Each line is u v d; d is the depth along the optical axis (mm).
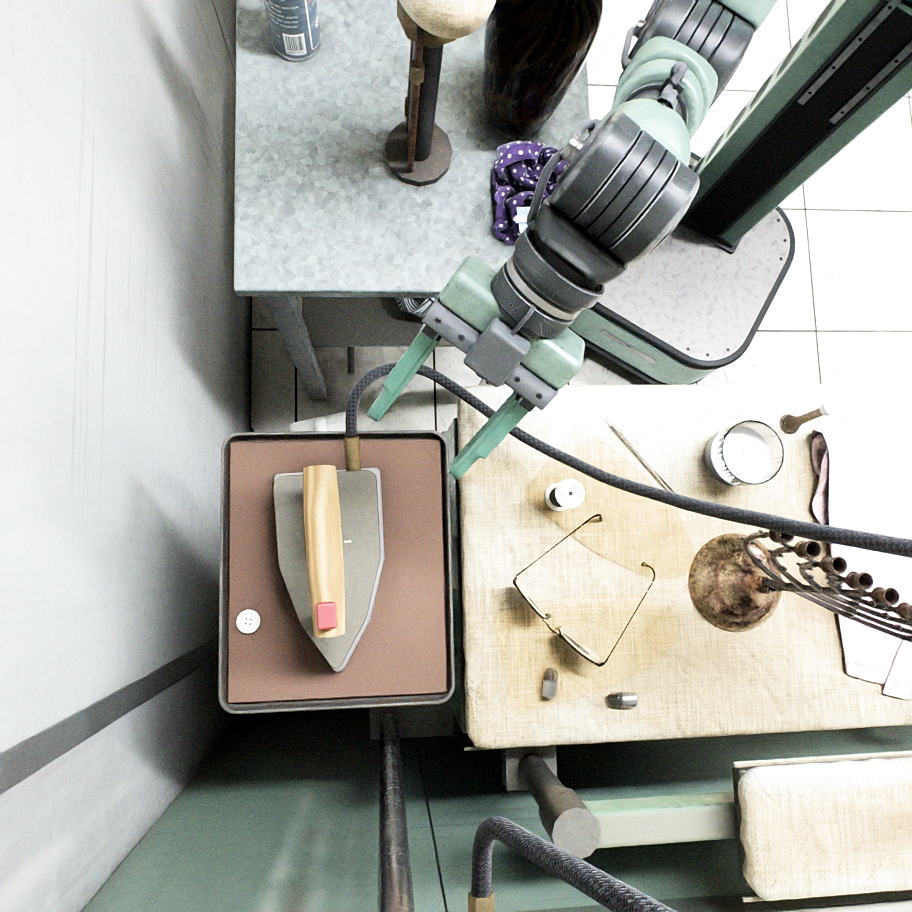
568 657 789
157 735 973
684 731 794
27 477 626
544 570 799
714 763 1137
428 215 962
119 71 867
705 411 841
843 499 817
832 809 626
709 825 651
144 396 941
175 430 1081
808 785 627
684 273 1573
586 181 434
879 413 845
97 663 773
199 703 1196
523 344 498
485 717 774
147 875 795
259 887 759
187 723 1122
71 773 705
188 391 1157
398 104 977
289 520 748
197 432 1210
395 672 788
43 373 659
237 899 734
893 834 629
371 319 1376
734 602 784
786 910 682
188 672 1124
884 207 1934
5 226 596
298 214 944
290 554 743
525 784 795
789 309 1870
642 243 447
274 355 1723
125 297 876
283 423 1705
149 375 963
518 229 949
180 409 1109
